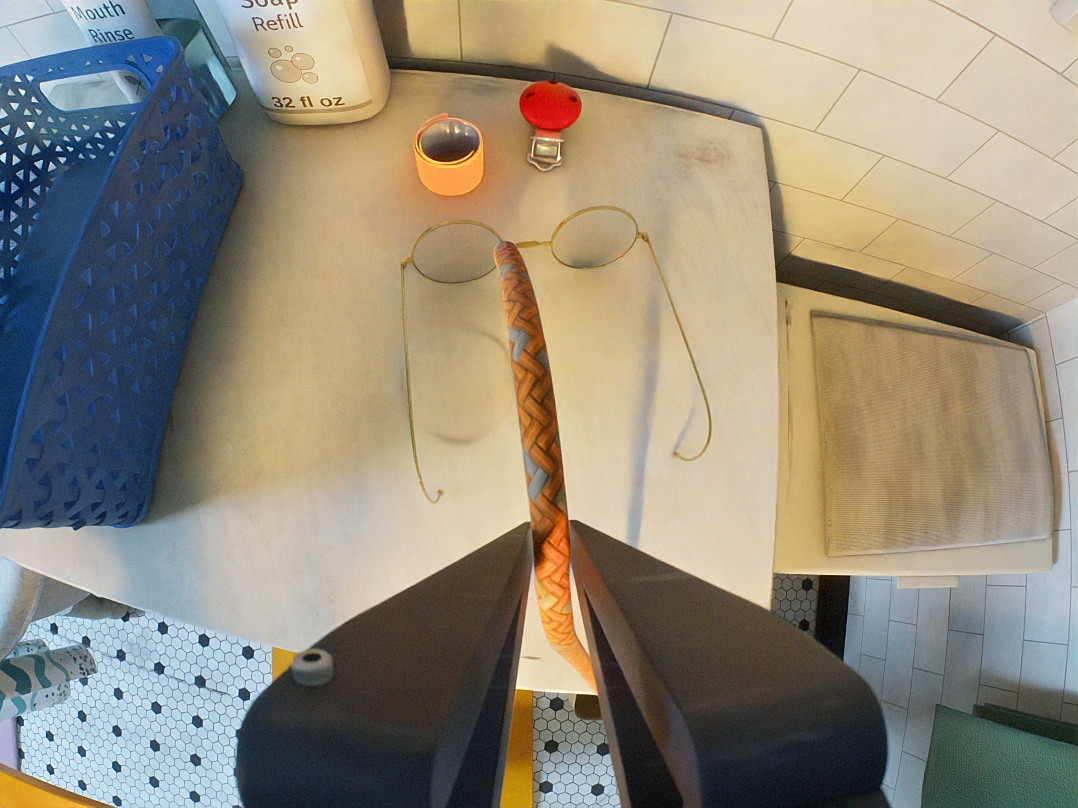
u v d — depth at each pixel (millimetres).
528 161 340
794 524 479
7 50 309
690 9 311
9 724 780
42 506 173
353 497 278
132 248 219
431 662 53
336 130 338
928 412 517
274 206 319
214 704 895
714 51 343
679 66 364
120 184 197
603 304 320
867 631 890
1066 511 512
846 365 520
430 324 307
